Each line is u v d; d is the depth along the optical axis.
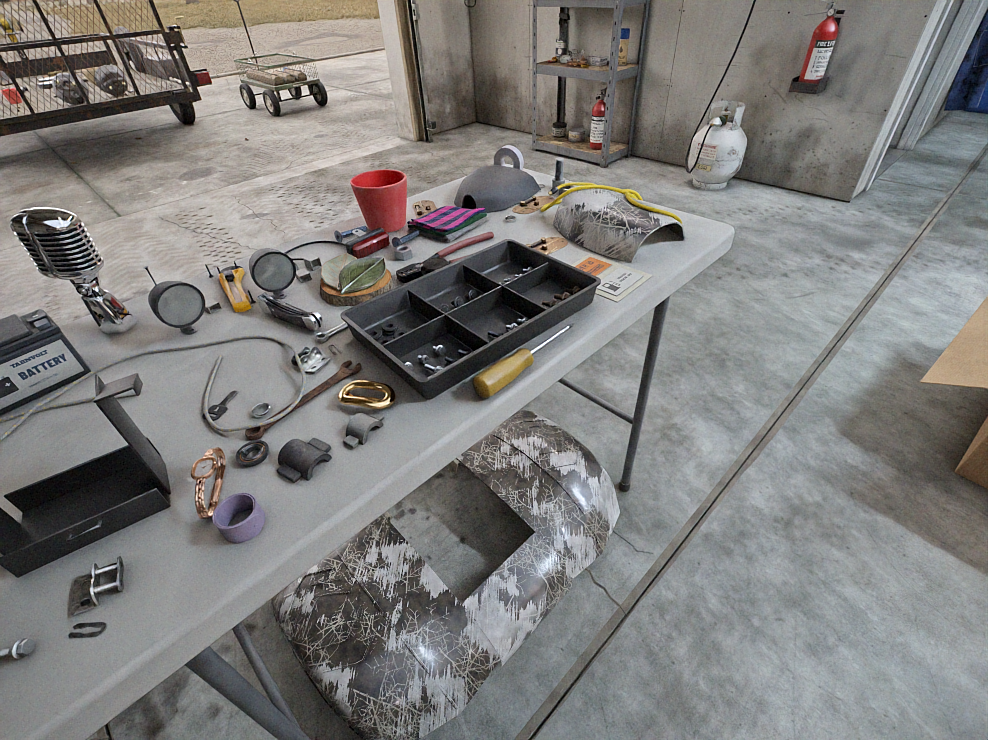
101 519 0.456
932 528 1.221
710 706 0.957
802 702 0.955
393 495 0.518
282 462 0.520
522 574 1.057
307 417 0.580
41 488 0.490
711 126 2.733
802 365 1.713
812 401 1.577
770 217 2.650
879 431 1.469
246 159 3.951
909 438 1.443
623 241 0.830
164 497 0.497
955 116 3.935
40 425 0.591
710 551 1.202
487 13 3.850
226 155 4.067
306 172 3.622
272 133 4.554
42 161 4.192
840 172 2.699
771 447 1.441
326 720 0.970
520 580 1.049
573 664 1.024
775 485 1.340
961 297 1.986
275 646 1.081
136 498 0.465
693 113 3.104
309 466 0.504
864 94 2.471
